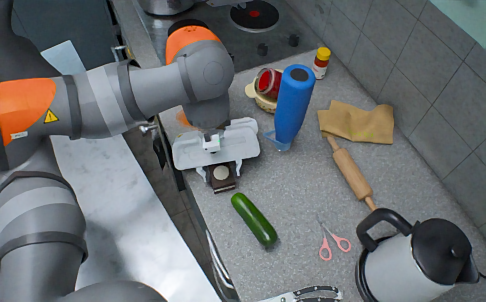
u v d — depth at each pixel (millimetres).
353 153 896
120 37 2490
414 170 871
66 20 1754
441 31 701
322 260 738
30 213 445
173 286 793
